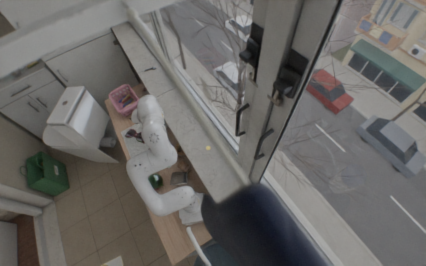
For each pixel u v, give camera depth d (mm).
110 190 1826
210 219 176
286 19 250
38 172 1747
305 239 81
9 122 1701
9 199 1444
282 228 77
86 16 134
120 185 1849
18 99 1617
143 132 574
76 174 1933
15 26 1209
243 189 88
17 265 1487
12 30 1504
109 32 1628
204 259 628
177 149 1080
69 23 131
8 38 121
